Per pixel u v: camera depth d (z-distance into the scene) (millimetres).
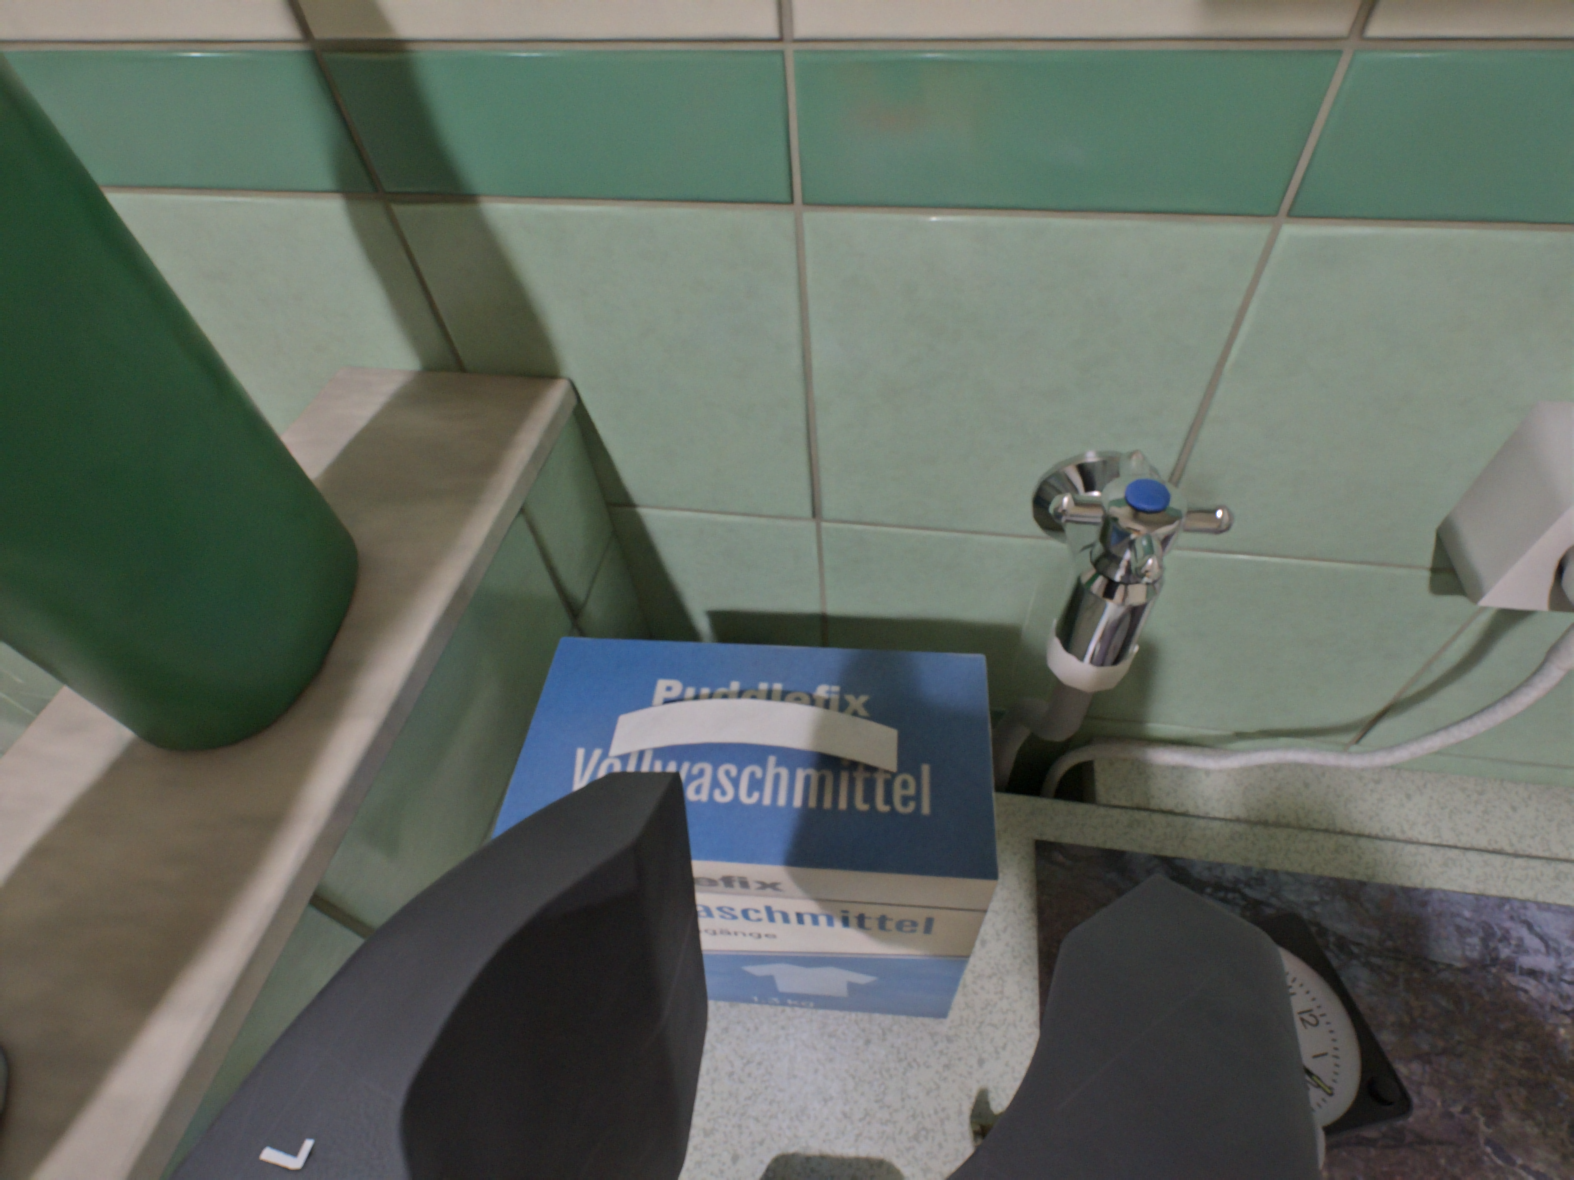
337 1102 74
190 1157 69
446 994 84
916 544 389
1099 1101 73
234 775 227
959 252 274
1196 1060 79
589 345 328
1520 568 290
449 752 282
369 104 265
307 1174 68
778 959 339
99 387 175
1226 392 299
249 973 197
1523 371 276
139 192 307
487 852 111
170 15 253
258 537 221
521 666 328
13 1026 188
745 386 331
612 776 135
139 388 185
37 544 170
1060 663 331
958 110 240
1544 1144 356
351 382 346
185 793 224
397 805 256
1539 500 278
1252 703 448
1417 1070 376
